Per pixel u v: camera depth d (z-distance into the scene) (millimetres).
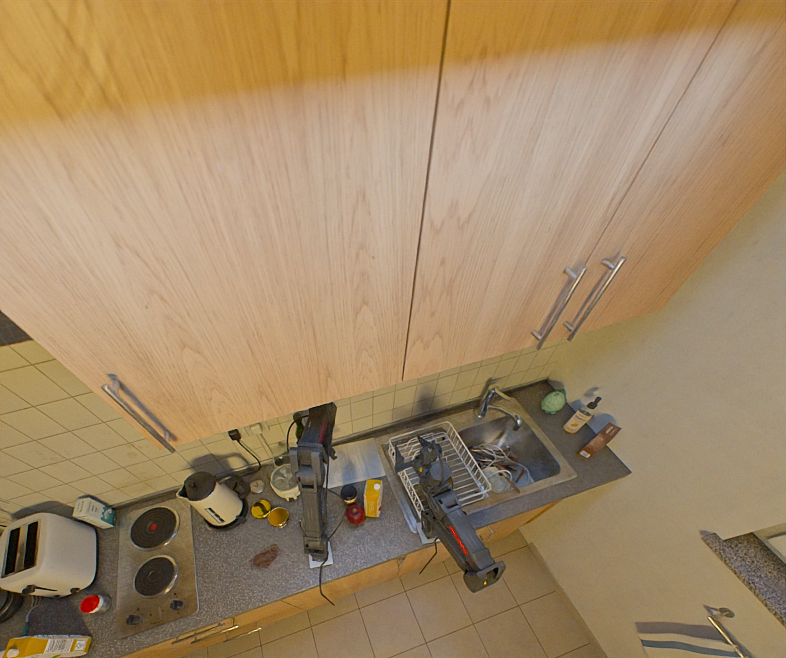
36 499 1012
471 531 795
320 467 765
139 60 250
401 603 1823
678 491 1043
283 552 1068
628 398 1104
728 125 447
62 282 351
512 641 1705
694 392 918
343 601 1840
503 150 383
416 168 369
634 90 375
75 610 998
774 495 824
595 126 393
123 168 295
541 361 1296
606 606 1508
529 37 309
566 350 1280
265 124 301
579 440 1252
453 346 645
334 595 1549
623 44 337
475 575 758
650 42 343
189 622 968
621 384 1112
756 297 746
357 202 379
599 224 515
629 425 1130
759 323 755
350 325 521
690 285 853
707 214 571
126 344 430
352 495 1048
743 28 359
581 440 1252
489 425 1348
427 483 841
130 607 992
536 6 294
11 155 268
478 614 1778
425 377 1137
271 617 1482
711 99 411
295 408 646
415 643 1718
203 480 958
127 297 383
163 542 1087
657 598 1238
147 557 1071
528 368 1308
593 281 620
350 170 351
